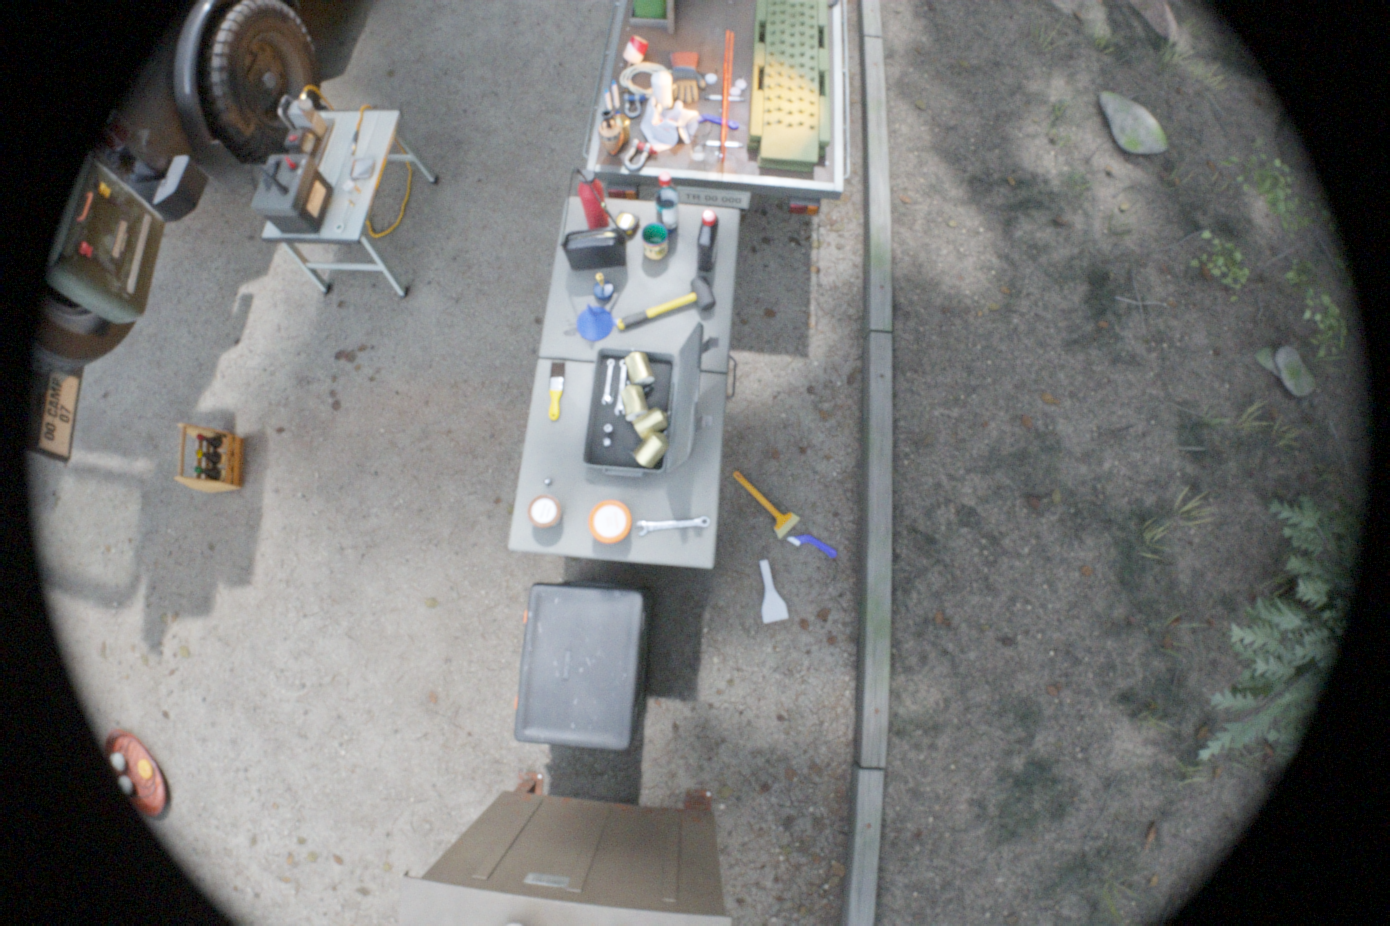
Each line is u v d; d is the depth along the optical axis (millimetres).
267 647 2274
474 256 2733
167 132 2077
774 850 2128
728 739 2234
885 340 2538
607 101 2052
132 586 2312
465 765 2187
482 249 2743
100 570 2322
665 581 2379
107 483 2425
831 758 2220
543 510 1622
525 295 2686
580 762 2202
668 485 1720
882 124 2830
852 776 2187
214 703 2206
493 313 2661
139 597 2302
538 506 1624
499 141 2902
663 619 2342
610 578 2378
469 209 2798
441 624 2320
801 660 2312
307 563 2366
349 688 2246
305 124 2229
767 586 2349
